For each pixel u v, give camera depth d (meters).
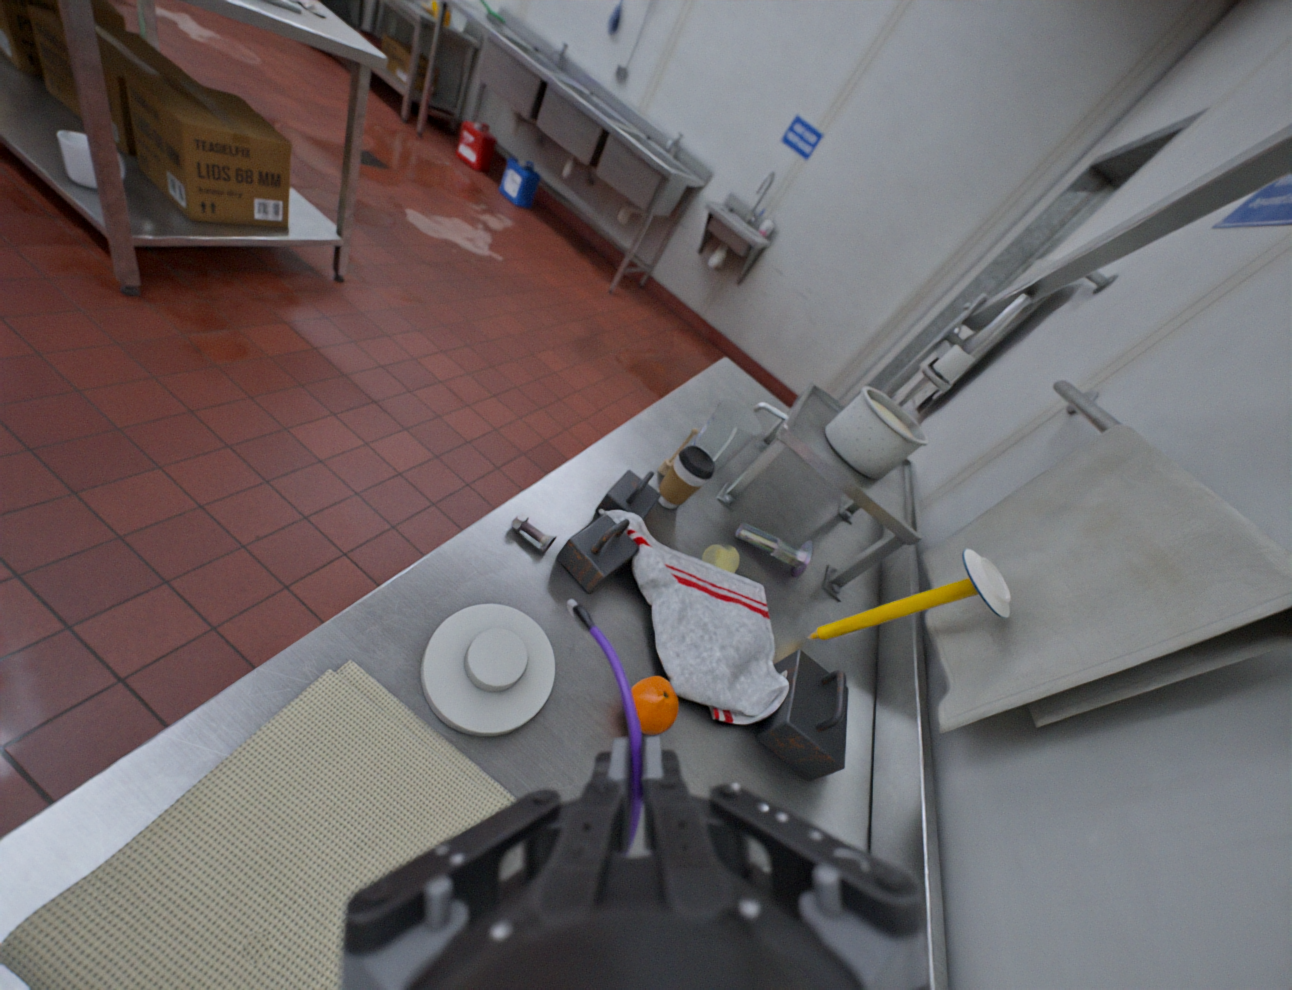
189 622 1.028
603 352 2.855
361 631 0.436
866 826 0.576
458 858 0.113
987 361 1.537
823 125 3.038
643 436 0.904
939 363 0.794
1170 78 2.224
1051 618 0.532
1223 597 0.397
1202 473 0.590
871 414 0.829
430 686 0.422
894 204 3.050
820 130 3.056
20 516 1.002
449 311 2.314
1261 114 1.164
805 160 3.155
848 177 3.095
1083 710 0.463
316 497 1.357
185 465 1.235
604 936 0.059
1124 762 0.441
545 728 0.462
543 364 2.429
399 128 3.583
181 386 1.371
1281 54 1.328
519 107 3.270
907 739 0.627
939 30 2.642
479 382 2.071
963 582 0.582
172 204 1.554
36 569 0.961
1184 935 0.337
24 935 0.243
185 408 1.334
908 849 0.514
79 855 0.281
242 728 0.353
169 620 1.013
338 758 0.364
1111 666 0.432
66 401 1.192
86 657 0.915
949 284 3.100
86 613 0.955
